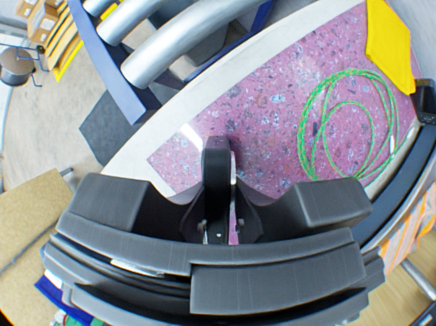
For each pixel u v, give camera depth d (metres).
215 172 0.098
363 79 0.149
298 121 0.158
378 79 0.143
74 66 0.923
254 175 0.167
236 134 0.159
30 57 0.663
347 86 0.151
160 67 0.174
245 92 0.152
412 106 0.155
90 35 0.155
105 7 0.165
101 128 1.021
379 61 0.141
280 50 0.146
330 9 0.134
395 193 0.141
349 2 0.129
